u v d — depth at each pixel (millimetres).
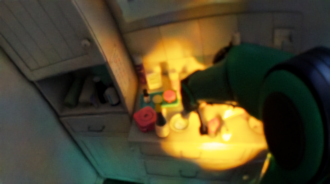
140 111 763
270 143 59
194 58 642
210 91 189
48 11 576
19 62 871
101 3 655
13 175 920
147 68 867
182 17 542
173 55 710
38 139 1033
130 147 978
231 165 502
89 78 1032
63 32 624
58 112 1101
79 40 620
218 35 472
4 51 874
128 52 859
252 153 383
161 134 644
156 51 755
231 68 109
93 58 648
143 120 724
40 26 648
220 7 380
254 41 342
